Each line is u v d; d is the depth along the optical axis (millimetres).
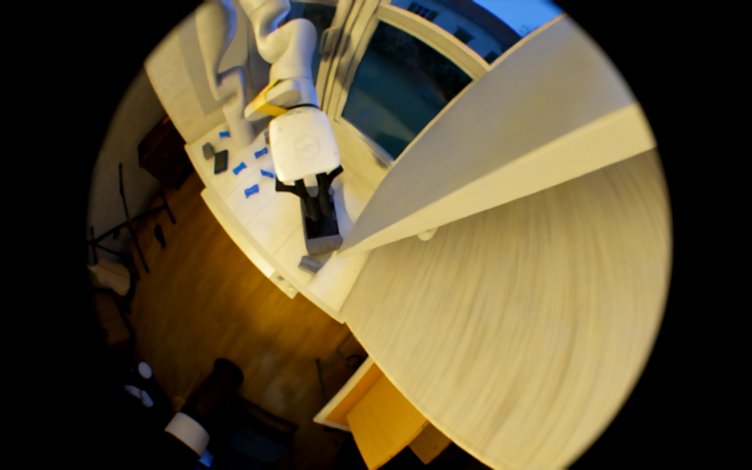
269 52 110
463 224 231
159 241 627
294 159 193
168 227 701
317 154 211
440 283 208
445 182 77
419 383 131
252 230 443
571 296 59
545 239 101
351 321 389
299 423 860
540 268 96
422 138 267
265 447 382
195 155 347
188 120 236
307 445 772
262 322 1017
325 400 639
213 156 390
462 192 61
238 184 435
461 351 121
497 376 77
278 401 869
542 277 90
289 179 199
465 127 94
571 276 65
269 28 72
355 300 454
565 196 89
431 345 156
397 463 420
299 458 636
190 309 727
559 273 77
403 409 407
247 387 788
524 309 93
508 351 84
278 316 1083
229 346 835
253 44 156
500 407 56
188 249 808
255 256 591
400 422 359
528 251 115
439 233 279
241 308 965
